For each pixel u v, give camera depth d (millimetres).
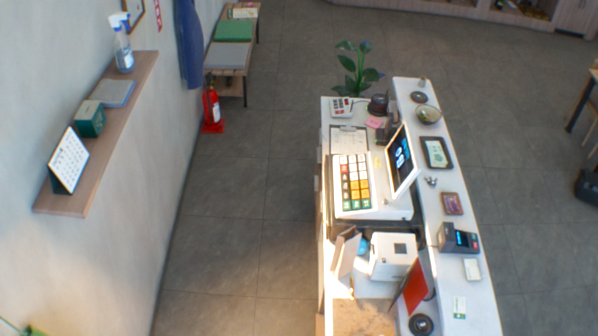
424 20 5216
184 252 2717
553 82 4408
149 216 2335
